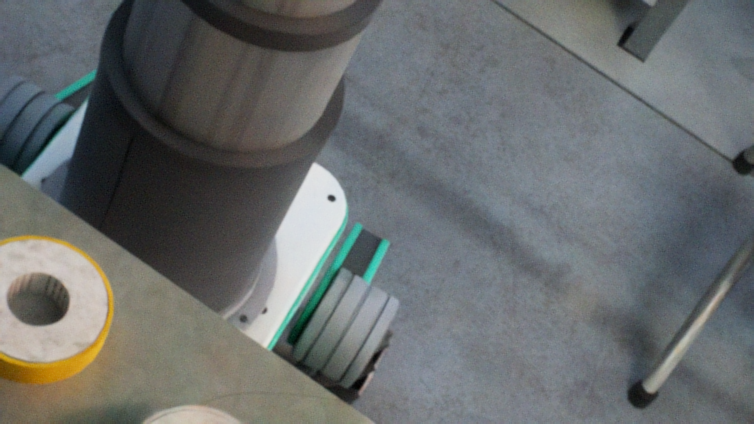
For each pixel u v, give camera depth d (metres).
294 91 0.872
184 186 0.927
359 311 1.227
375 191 1.751
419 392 1.616
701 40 2.108
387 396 1.599
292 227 1.182
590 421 1.673
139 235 0.983
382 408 1.589
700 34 2.114
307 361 1.246
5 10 1.713
